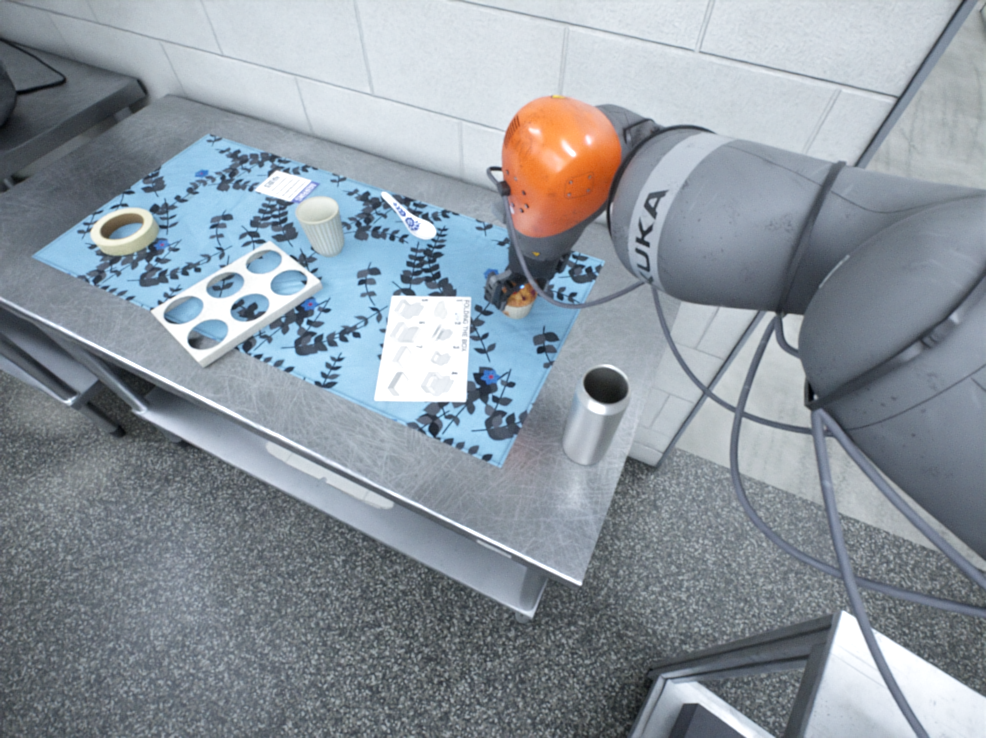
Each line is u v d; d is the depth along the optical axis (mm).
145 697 1277
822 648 607
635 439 1600
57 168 1084
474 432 735
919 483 251
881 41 624
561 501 679
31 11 1281
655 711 1159
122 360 799
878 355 240
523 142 495
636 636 1381
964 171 2680
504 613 1409
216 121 1197
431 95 968
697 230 365
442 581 1454
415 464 706
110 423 1628
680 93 774
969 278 223
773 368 1907
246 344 819
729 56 709
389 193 1048
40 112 1195
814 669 597
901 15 597
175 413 1468
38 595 1407
